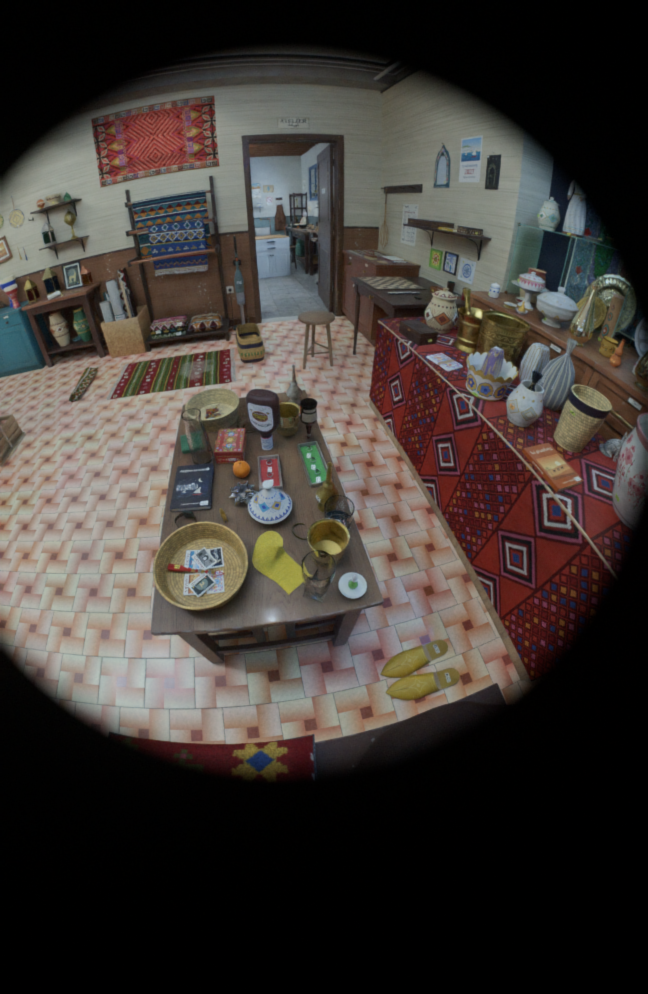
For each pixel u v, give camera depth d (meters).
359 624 1.085
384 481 1.691
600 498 0.696
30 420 2.335
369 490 1.647
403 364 1.655
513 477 0.919
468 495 1.186
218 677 0.933
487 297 1.601
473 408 1.117
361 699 0.849
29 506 1.574
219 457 1.079
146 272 3.202
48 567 1.262
